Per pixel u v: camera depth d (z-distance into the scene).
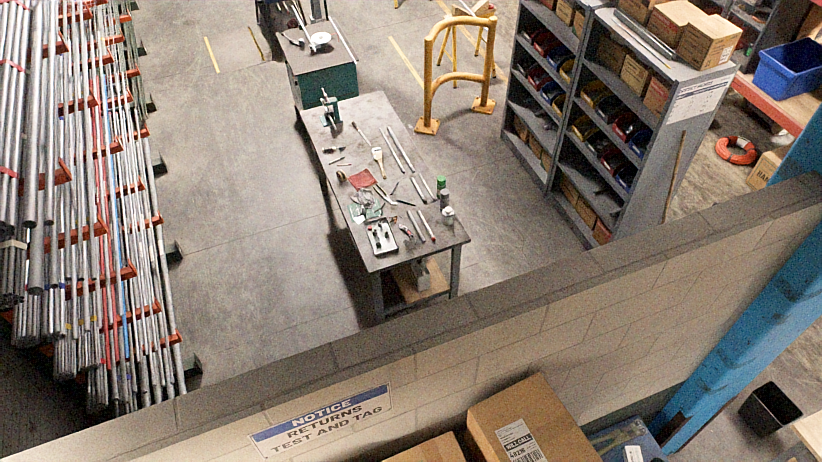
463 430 2.069
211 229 5.173
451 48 6.962
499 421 1.791
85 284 3.191
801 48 5.032
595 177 4.820
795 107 4.855
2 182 2.481
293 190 5.470
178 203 5.386
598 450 2.904
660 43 3.580
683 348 2.457
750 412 3.875
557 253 4.935
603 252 1.699
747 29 5.331
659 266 1.693
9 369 3.227
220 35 7.206
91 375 3.632
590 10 3.907
